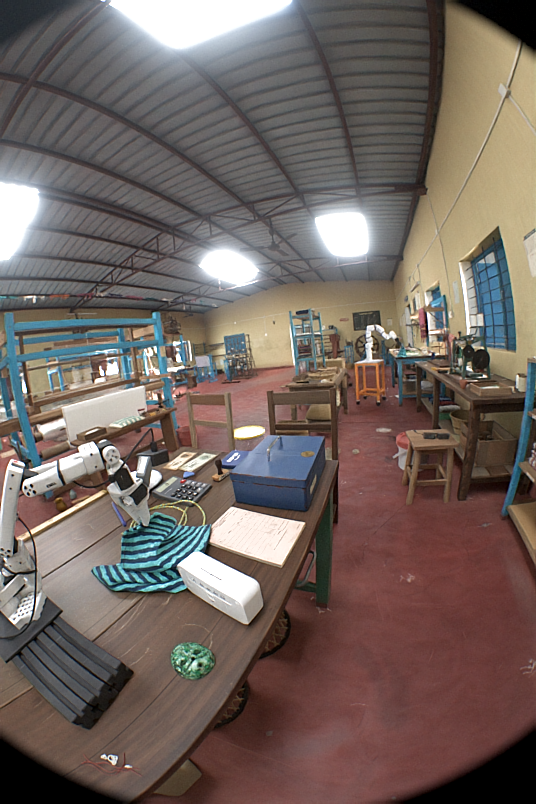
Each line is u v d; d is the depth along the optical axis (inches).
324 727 11.43
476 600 23.54
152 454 15.34
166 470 32.30
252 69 39.00
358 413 143.21
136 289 295.24
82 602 10.63
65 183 85.38
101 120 50.11
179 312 467.54
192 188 124.75
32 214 94.56
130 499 13.40
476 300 87.97
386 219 159.43
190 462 34.35
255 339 496.78
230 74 40.99
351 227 188.82
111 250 184.70
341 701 15.19
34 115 29.03
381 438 102.73
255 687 19.33
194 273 302.67
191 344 500.78
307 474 21.08
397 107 48.47
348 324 416.25
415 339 237.22
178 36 19.85
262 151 93.24
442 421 88.61
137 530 15.63
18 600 7.11
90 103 37.35
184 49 25.90
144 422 98.97
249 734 11.27
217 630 10.05
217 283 366.15
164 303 391.71
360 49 24.06
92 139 60.38
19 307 198.50
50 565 13.29
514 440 45.83
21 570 7.83
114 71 27.06
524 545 28.33
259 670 22.34
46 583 11.29
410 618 26.13
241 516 20.83
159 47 22.72
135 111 51.63
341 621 29.58
